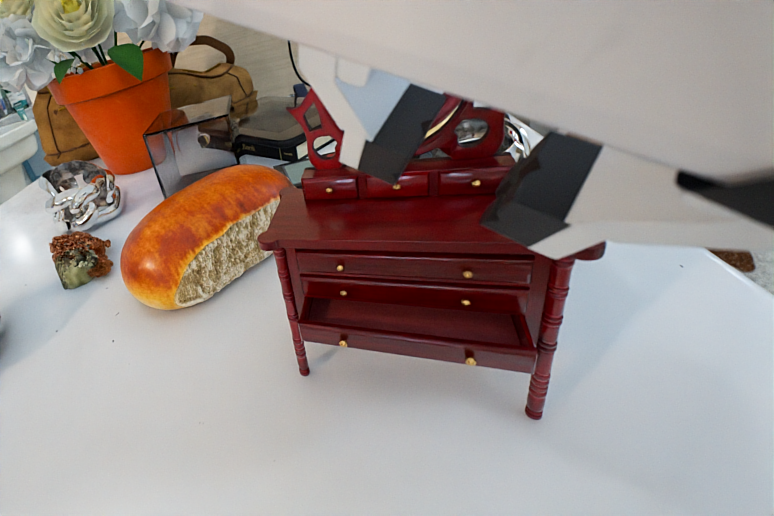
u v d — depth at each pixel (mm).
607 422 122
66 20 366
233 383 172
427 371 152
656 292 155
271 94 714
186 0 66
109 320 236
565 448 119
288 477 133
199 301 217
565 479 112
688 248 169
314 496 126
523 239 78
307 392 159
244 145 424
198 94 580
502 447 123
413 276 119
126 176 478
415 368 155
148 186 425
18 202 507
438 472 122
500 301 111
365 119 78
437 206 124
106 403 182
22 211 469
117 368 199
